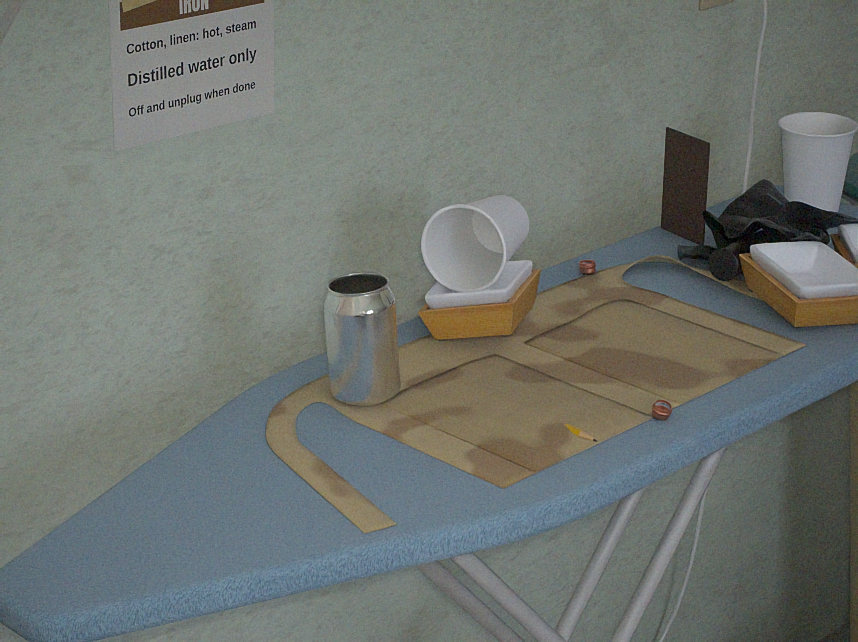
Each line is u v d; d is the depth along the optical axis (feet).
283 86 6.927
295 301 7.256
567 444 6.051
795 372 6.569
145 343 6.820
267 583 5.425
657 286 7.228
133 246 6.666
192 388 7.027
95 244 6.554
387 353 6.236
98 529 5.613
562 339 6.773
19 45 6.138
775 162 9.110
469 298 6.610
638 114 8.325
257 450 6.052
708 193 8.821
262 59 6.821
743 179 8.974
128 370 6.801
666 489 9.239
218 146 6.800
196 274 6.892
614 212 8.397
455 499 5.778
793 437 9.879
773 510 9.941
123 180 6.560
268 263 7.111
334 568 5.501
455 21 7.423
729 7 8.550
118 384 6.788
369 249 7.445
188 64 6.606
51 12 6.185
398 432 6.154
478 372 6.501
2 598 5.304
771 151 9.064
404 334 6.835
